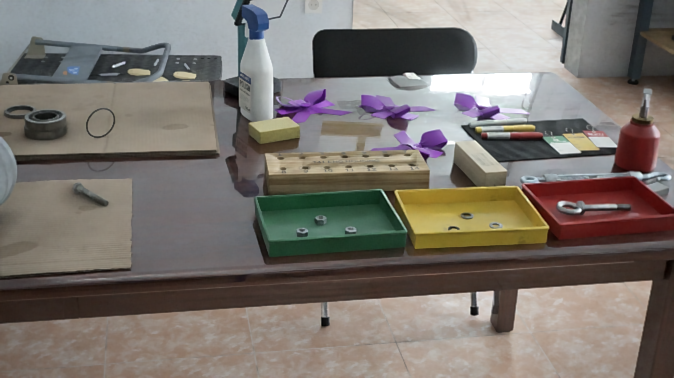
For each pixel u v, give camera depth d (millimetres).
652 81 5000
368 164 1880
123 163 1950
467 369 2633
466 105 2292
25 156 1947
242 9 2146
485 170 1865
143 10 4470
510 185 1915
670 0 4925
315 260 1612
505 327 2791
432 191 1810
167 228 1699
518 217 1779
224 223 1724
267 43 4641
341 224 1729
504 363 2664
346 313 2870
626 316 2908
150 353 2651
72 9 4411
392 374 2600
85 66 4095
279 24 4613
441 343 2743
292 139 2097
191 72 4245
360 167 1866
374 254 1638
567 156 2056
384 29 2729
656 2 4915
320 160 1890
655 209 1828
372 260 1622
